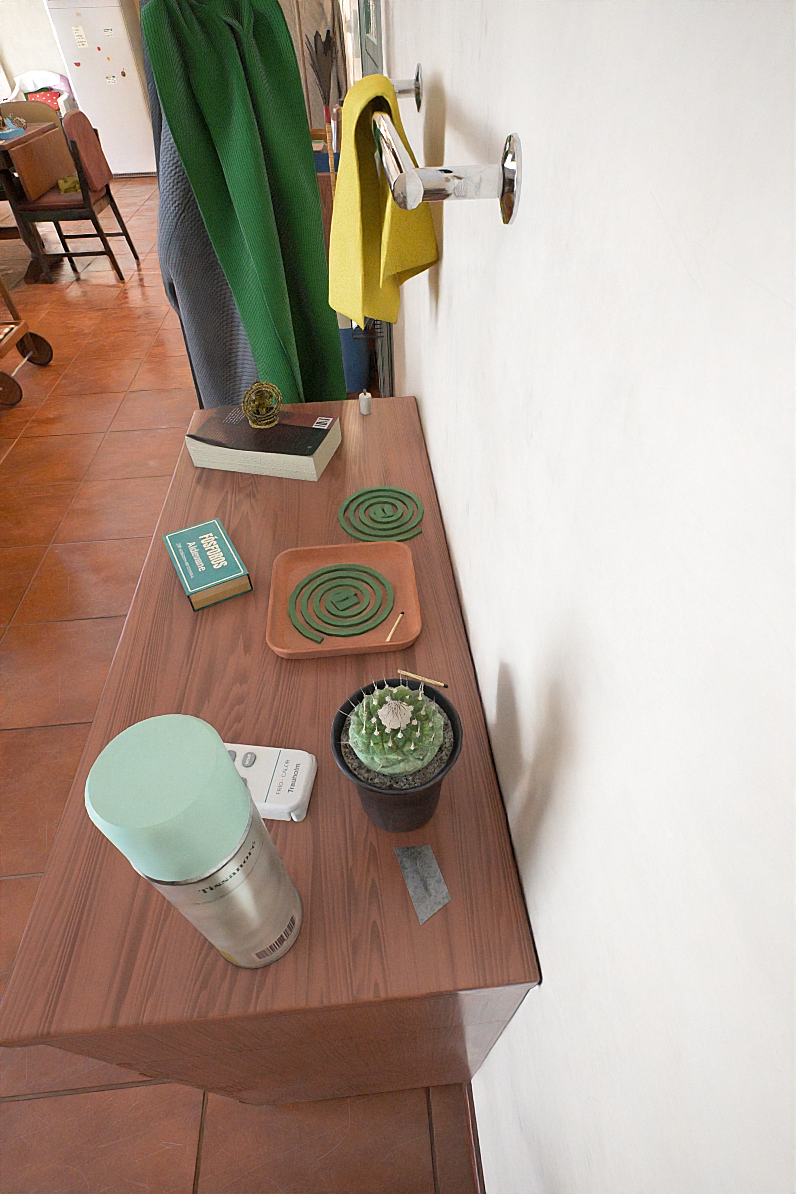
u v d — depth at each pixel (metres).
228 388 1.110
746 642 0.137
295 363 1.001
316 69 2.131
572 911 0.296
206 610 0.604
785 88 0.111
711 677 0.153
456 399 0.529
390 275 0.622
